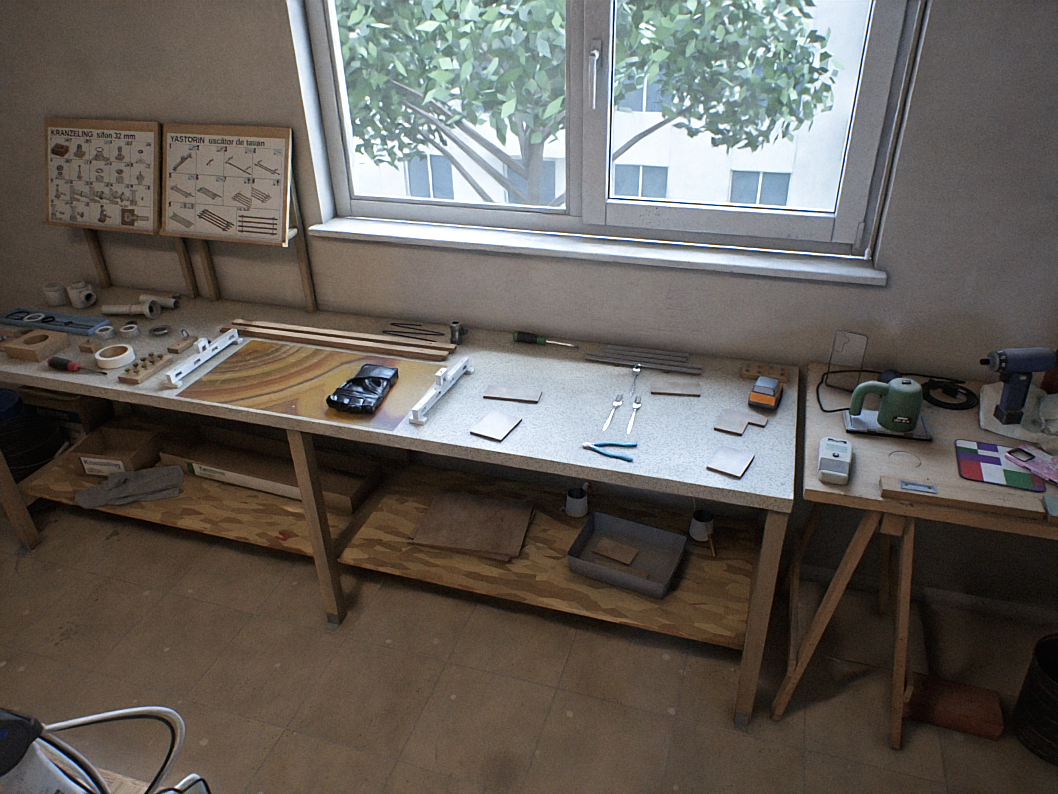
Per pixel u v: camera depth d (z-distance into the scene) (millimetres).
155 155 2424
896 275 1976
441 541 2369
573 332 2345
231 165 2348
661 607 2143
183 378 2201
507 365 2217
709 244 2172
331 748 2053
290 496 2596
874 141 1898
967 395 1961
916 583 2410
